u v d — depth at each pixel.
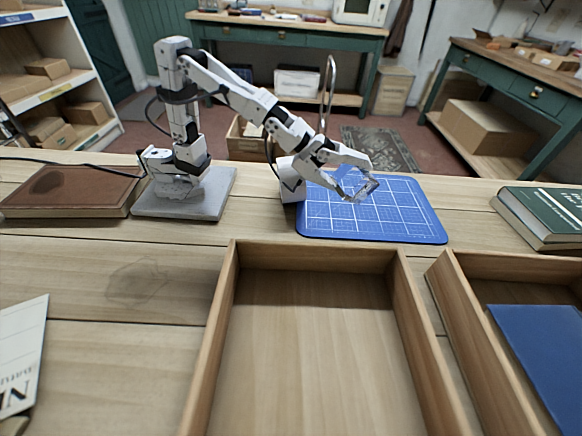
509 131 2.036
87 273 0.364
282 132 0.342
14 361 0.271
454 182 0.607
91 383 0.269
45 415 0.247
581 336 0.304
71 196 0.439
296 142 0.348
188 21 2.817
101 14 2.472
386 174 0.605
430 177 0.616
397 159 2.347
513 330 0.304
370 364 0.295
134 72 3.038
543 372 0.272
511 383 0.233
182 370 0.284
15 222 0.423
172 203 0.462
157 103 2.912
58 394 0.260
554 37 2.089
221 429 0.244
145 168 0.449
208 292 0.356
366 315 0.339
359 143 2.528
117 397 0.262
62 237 0.409
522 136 2.061
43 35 1.797
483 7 2.688
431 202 0.543
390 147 2.512
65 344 0.295
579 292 0.379
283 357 0.295
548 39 2.140
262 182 0.553
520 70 1.615
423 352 0.267
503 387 0.241
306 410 0.260
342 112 3.113
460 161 2.415
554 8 2.100
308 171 0.385
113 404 0.258
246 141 1.669
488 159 2.155
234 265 0.335
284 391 0.270
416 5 2.689
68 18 1.723
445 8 2.702
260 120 0.336
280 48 3.003
